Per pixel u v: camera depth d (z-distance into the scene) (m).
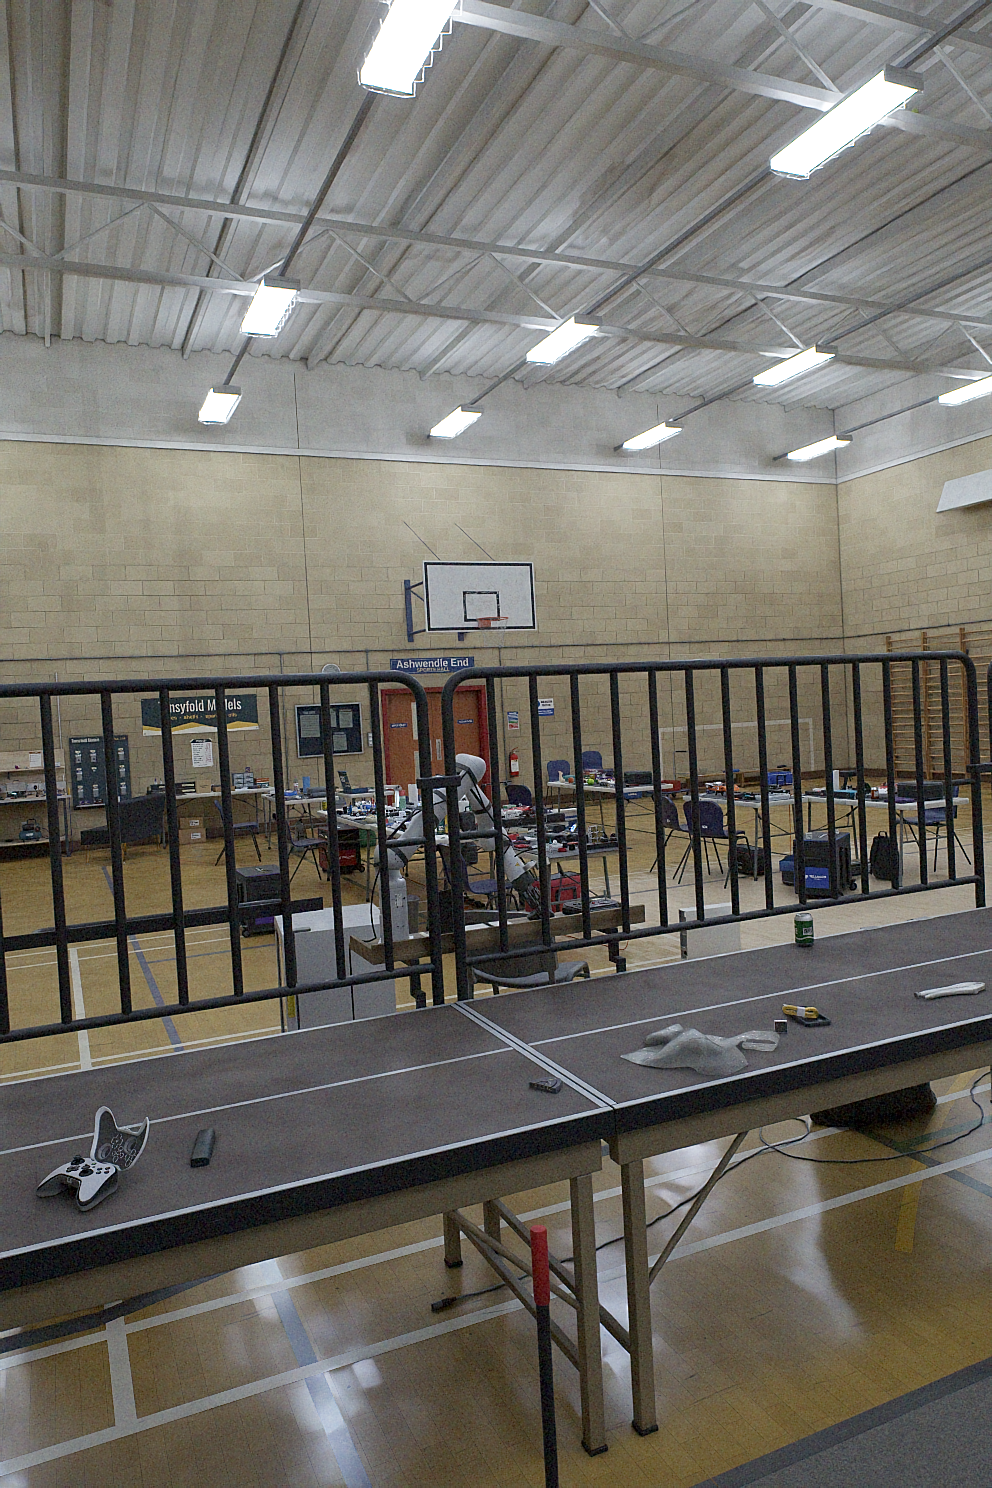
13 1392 2.649
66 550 14.589
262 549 15.731
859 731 3.897
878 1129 3.948
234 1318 2.925
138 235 11.736
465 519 17.116
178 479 15.214
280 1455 2.369
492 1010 3.097
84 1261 1.841
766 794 3.716
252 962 7.266
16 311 13.534
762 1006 2.991
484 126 9.604
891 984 3.142
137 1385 2.650
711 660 3.612
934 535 18.264
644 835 13.017
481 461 17.196
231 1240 1.978
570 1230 3.314
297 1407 2.531
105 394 14.790
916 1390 2.471
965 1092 4.258
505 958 3.288
